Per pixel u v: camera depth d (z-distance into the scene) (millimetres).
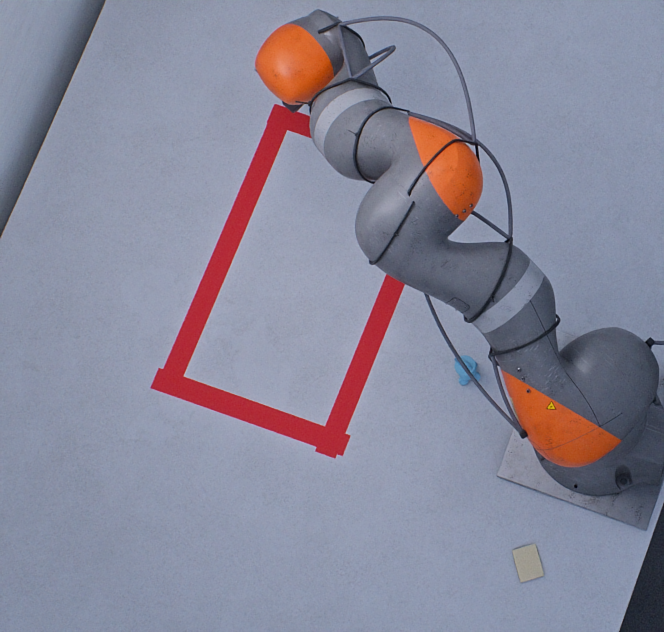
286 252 3458
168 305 3439
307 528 3343
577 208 3468
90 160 3503
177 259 3458
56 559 3339
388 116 2911
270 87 3058
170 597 3321
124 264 3457
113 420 3393
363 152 2915
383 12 3560
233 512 3352
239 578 3326
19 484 3370
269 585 3322
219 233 3468
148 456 3377
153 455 3378
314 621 3307
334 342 3418
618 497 3330
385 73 3533
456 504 3348
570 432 2929
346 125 2923
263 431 3384
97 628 3311
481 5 3560
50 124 3646
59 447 3384
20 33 3394
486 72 3530
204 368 3411
